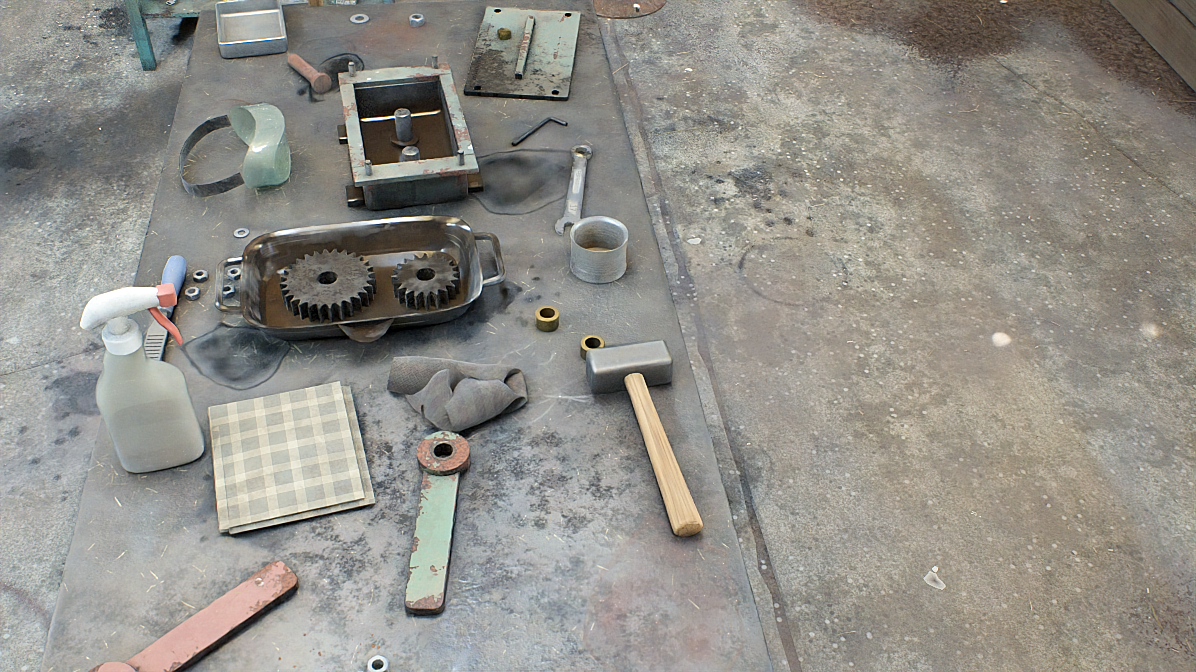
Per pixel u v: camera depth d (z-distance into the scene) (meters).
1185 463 2.448
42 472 2.341
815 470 2.404
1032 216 3.072
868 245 2.960
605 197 1.656
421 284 1.461
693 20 3.804
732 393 2.560
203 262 1.525
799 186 3.140
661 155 3.229
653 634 1.133
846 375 2.612
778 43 3.711
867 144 3.300
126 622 1.126
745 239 2.964
